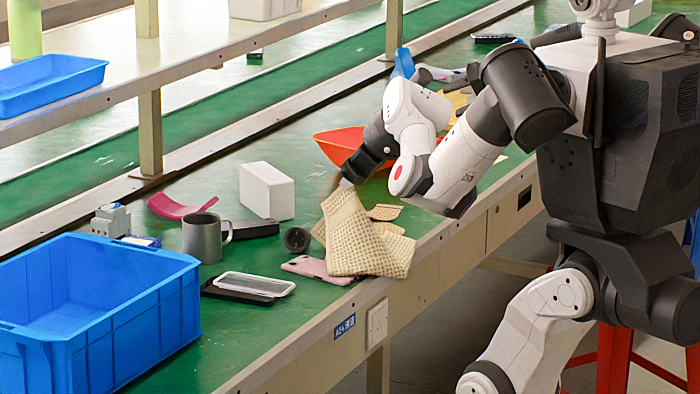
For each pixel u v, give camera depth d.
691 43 2.571
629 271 2.453
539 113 2.265
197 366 2.489
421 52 4.642
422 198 2.502
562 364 2.763
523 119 2.268
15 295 2.567
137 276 2.617
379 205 3.277
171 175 3.444
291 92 4.200
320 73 4.415
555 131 2.314
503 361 2.757
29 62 2.915
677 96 2.503
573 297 2.530
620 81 2.342
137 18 3.307
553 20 5.182
